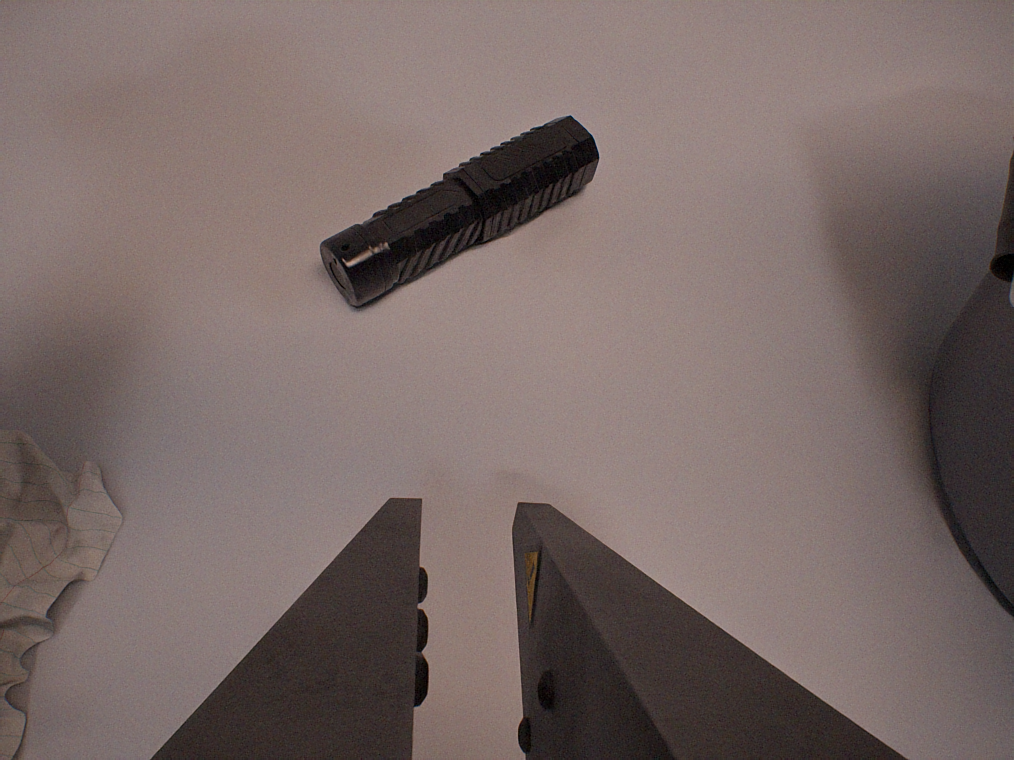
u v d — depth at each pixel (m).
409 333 0.295
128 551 0.239
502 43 0.392
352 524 0.254
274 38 0.374
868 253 0.348
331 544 0.250
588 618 0.074
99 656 0.222
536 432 0.280
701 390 0.298
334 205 0.323
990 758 0.236
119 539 0.241
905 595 0.264
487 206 0.296
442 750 0.222
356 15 0.391
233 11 0.382
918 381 0.314
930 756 0.235
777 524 0.273
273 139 0.338
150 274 0.294
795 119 0.392
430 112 0.359
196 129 0.336
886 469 0.290
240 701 0.051
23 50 0.352
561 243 0.327
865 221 0.359
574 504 0.268
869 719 0.239
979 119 0.419
